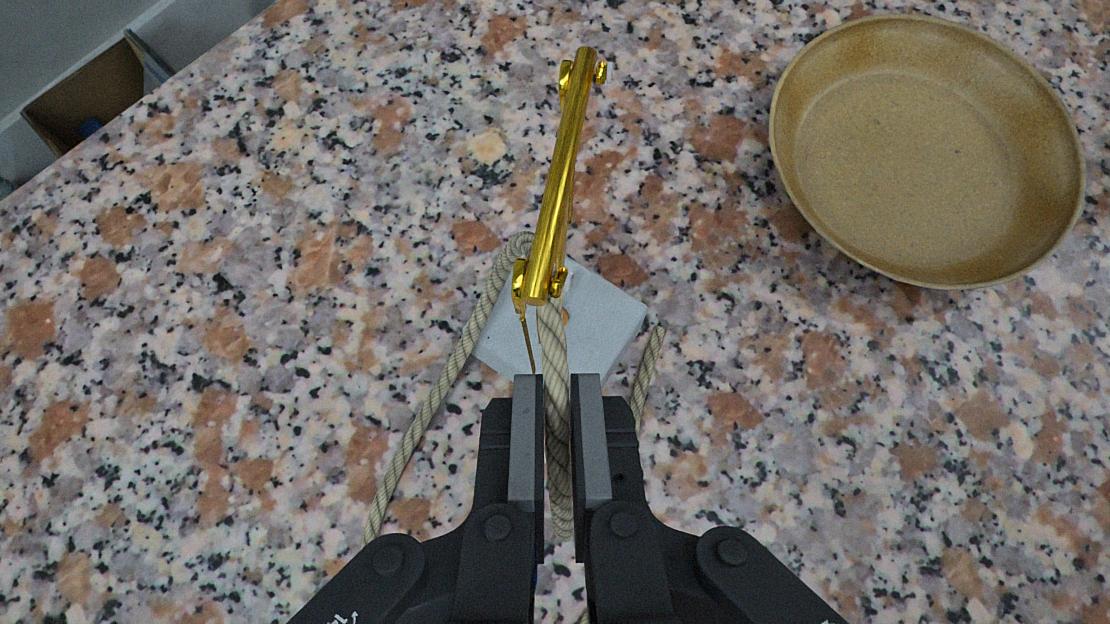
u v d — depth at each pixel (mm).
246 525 270
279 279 304
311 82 339
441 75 340
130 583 263
